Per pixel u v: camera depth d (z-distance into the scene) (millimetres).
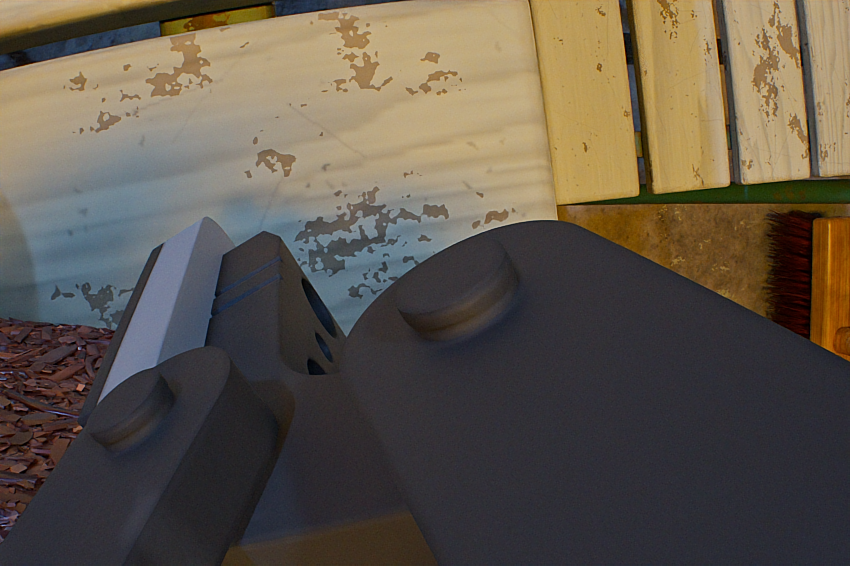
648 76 400
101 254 127
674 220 900
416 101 130
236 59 125
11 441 72
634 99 867
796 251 895
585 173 405
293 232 131
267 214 130
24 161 122
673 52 399
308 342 58
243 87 126
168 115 125
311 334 60
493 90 132
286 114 127
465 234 136
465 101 131
